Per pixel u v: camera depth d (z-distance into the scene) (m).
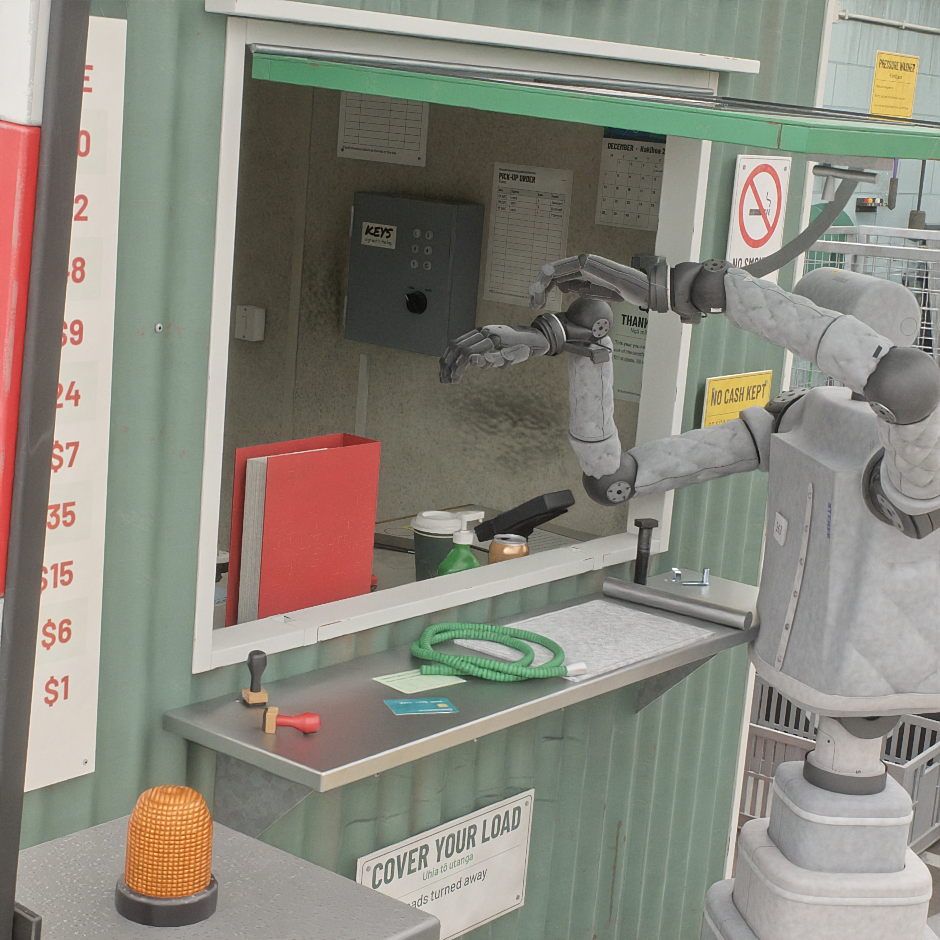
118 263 2.105
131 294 2.138
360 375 3.920
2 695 1.204
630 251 3.482
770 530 2.933
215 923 1.449
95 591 2.152
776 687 2.804
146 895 1.437
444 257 3.632
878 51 8.958
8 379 1.152
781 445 2.872
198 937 1.423
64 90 1.113
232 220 2.220
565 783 3.077
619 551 3.045
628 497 2.990
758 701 4.973
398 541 3.379
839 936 2.820
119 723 2.248
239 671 2.403
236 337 4.104
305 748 2.197
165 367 2.198
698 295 2.420
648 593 2.931
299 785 2.287
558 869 3.109
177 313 2.201
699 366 3.162
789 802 2.873
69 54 1.109
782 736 4.511
